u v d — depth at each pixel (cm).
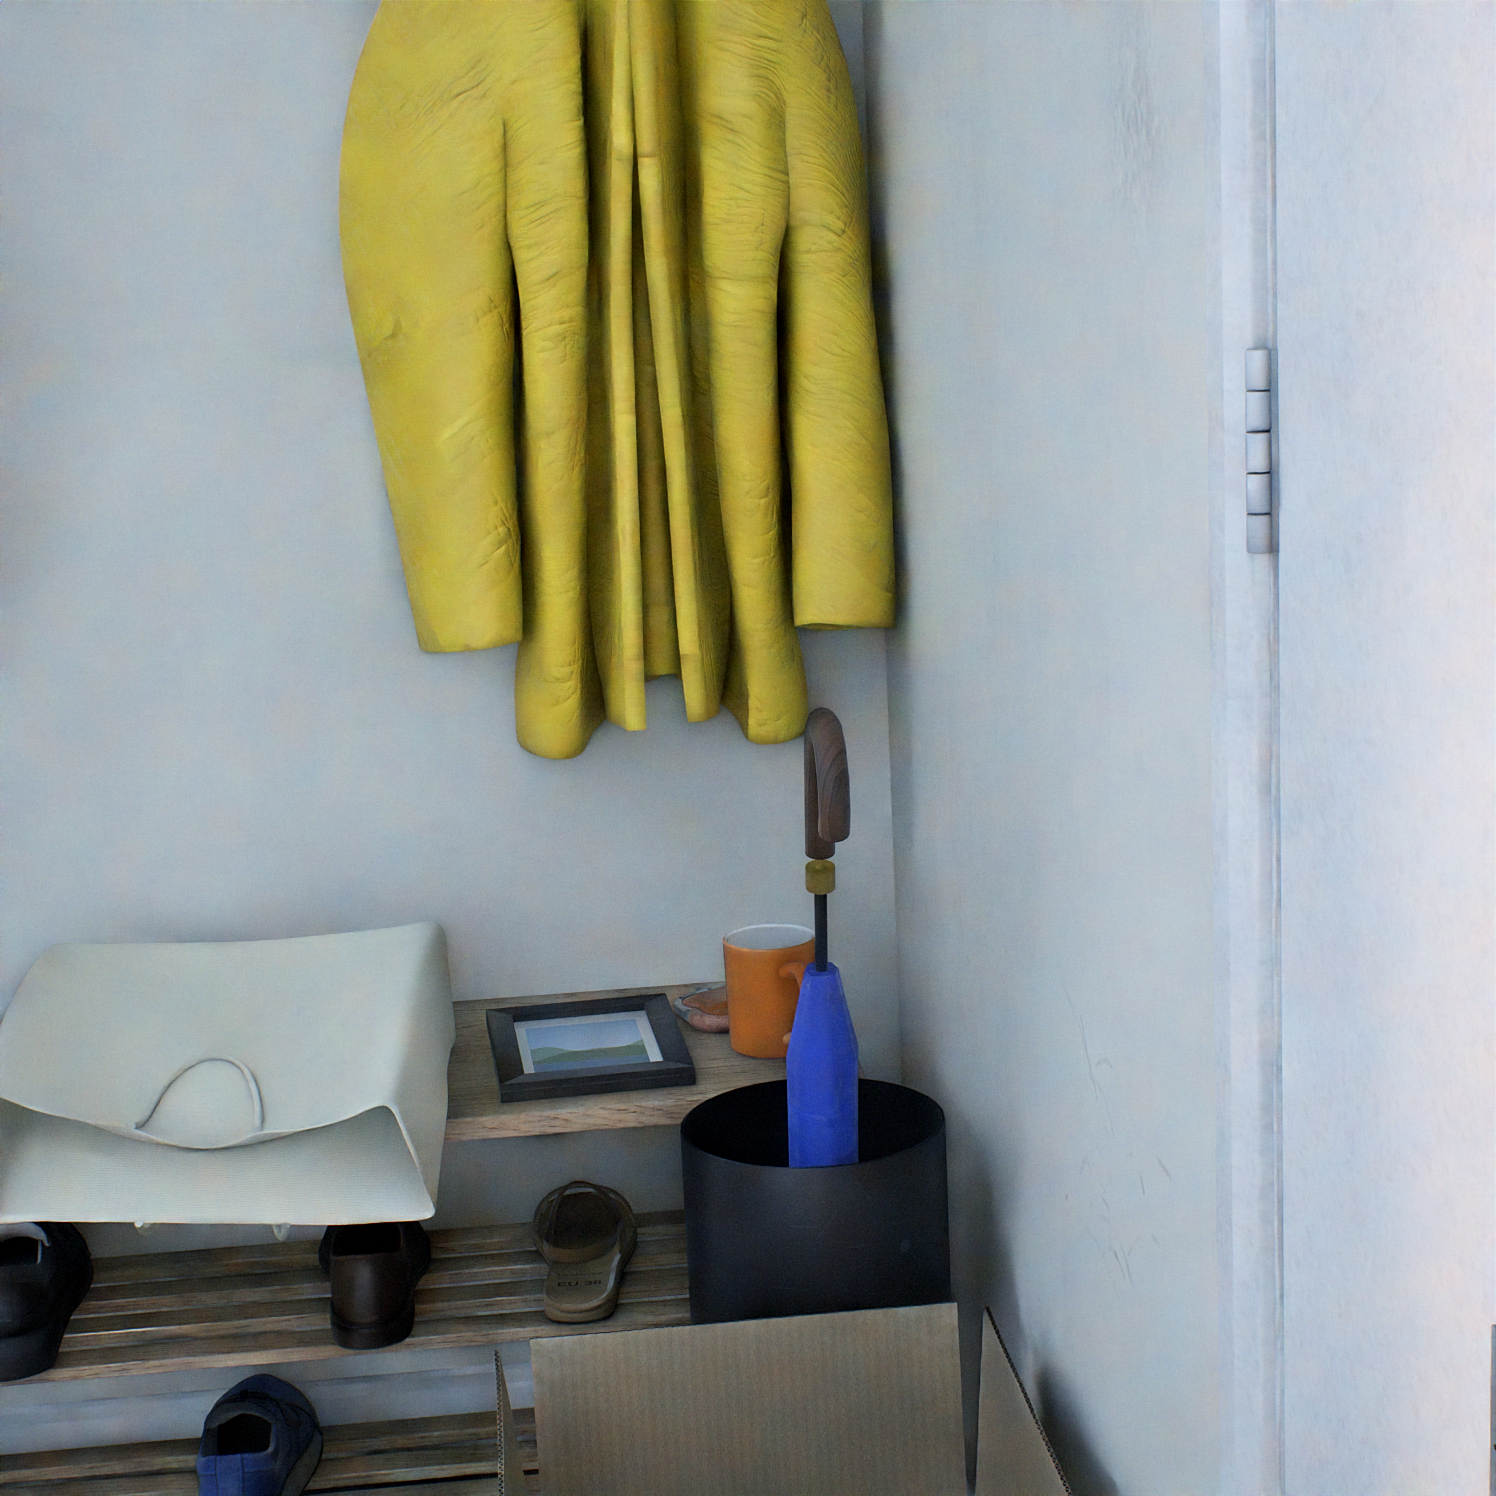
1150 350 142.3
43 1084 212.1
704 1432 194.0
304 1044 224.1
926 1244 203.5
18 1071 210.9
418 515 230.6
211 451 239.7
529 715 236.4
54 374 237.0
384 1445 251.4
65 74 232.2
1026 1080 192.2
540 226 223.2
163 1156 213.7
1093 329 155.3
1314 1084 121.7
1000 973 199.9
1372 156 105.6
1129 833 154.5
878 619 230.8
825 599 228.6
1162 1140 151.3
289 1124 213.9
